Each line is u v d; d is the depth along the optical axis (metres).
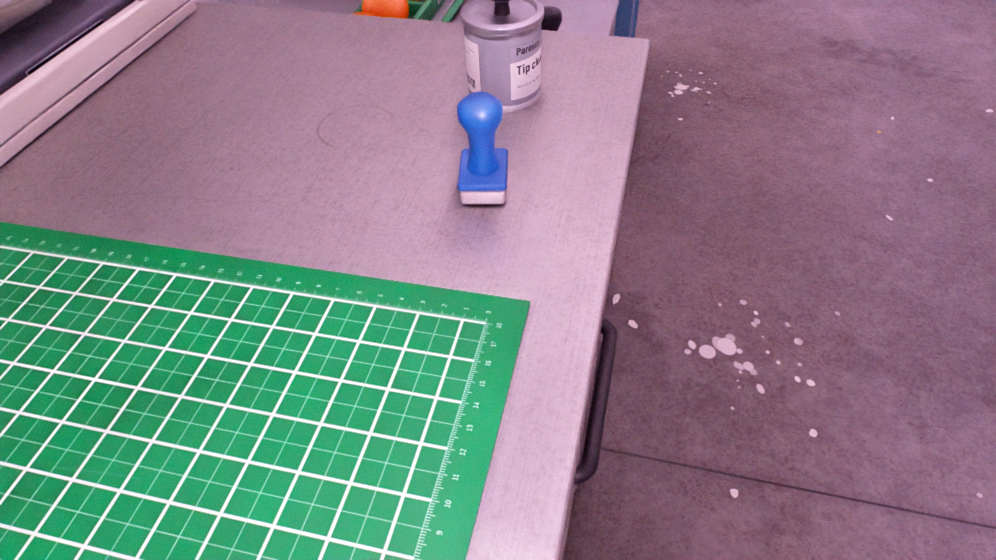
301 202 0.422
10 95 0.460
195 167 0.452
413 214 0.410
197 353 0.334
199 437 0.301
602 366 0.499
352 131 0.477
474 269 0.375
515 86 0.473
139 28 0.562
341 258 0.385
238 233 0.403
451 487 0.280
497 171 0.409
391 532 0.267
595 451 0.450
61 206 0.427
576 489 1.189
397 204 0.418
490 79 0.470
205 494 0.281
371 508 0.275
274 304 0.356
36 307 0.360
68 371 0.329
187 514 0.275
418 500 0.276
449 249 0.387
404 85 0.520
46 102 0.486
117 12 0.554
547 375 0.323
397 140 0.467
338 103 0.504
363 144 0.465
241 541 0.266
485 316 0.346
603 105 0.491
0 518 0.276
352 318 0.348
